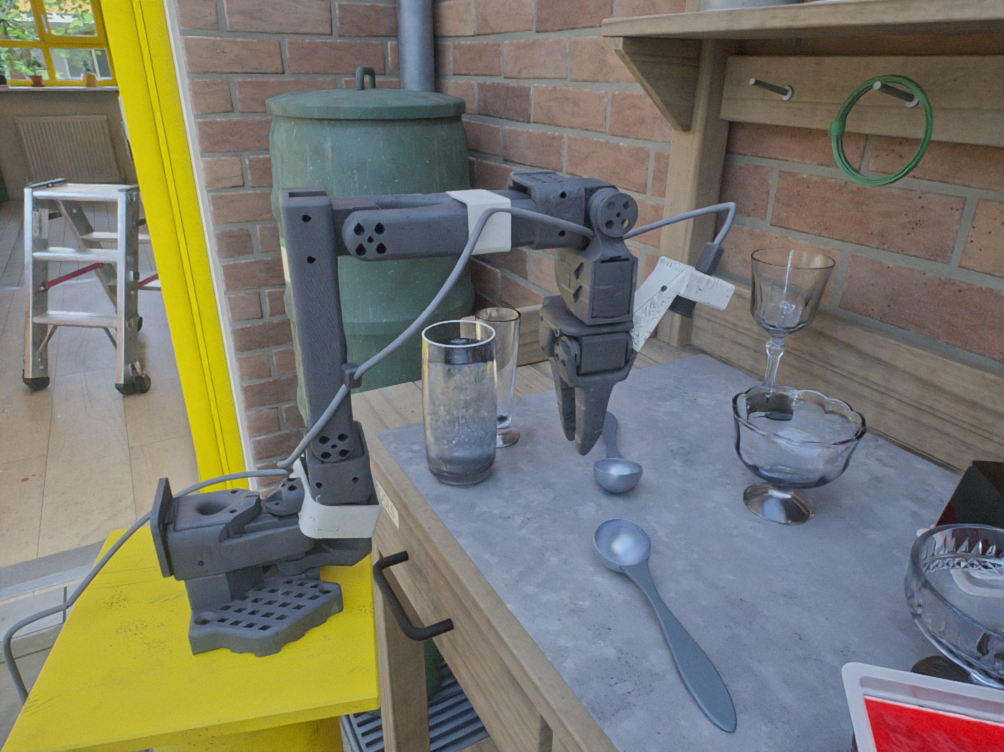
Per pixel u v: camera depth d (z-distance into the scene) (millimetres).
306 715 363
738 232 876
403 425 720
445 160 1221
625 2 970
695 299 401
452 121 1234
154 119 1610
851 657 442
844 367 737
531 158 1267
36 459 2295
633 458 662
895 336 695
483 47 1342
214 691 369
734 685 421
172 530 385
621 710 404
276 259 1562
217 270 1558
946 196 647
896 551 539
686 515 579
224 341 1748
